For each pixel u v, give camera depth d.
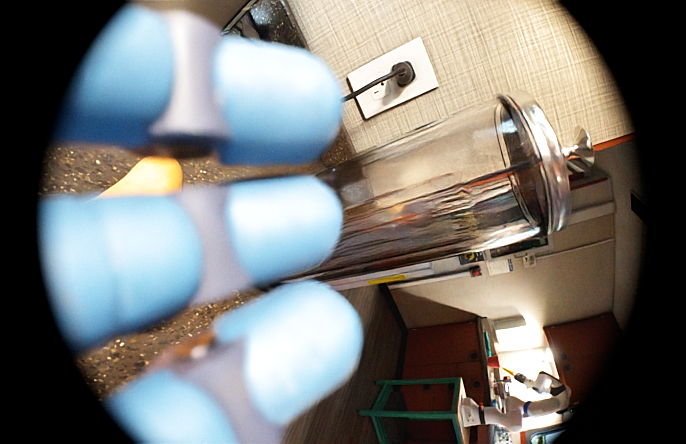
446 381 1.914
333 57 0.383
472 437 2.041
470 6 0.304
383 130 0.411
